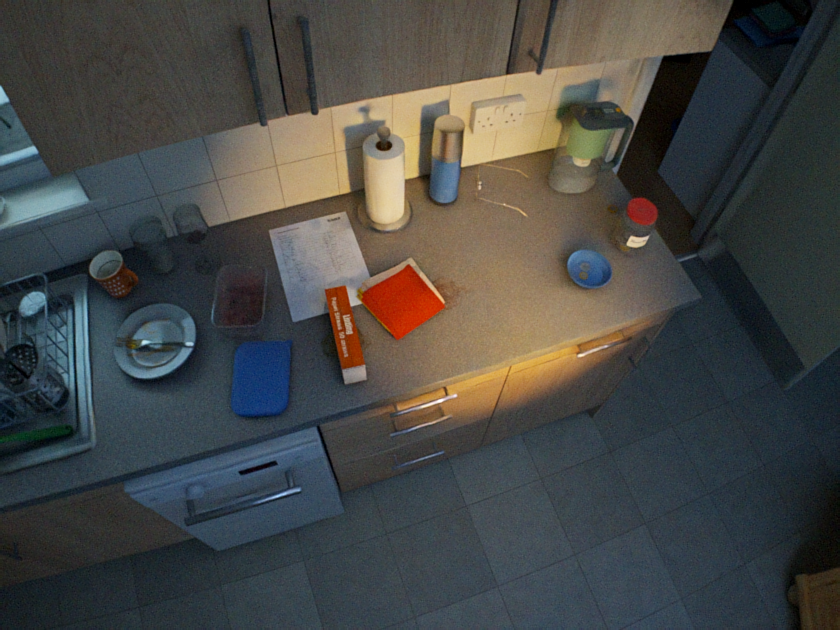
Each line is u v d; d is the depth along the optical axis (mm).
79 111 770
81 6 647
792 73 1878
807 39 1771
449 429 1703
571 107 1437
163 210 1384
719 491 2067
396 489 2045
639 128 3179
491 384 1514
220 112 869
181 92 814
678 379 2323
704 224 2625
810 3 4085
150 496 1217
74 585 1787
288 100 898
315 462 1386
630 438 2178
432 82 966
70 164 836
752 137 2190
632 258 1487
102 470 1130
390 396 1254
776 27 2051
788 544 1952
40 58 679
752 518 2010
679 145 2757
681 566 1916
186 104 834
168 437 1179
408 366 1294
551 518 2006
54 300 1327
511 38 940
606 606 1842
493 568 1907
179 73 787
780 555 1931
